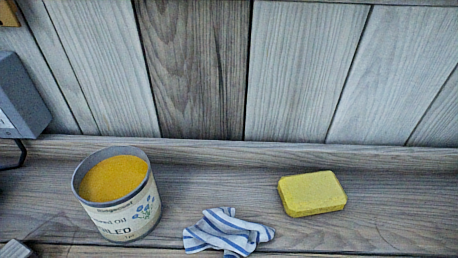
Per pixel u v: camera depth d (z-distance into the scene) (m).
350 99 0.391
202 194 0.400
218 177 0.424
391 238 0.356
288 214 0.369
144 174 0.329
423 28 0.318
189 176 0.424
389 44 0.332
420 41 0.329
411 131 0.431
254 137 0.447
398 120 0.415
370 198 0.402
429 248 0.347
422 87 0.374
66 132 0.449
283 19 0.315
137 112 0.416
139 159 0.347
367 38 0.328
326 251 0.342
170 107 0.408
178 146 0.412
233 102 0.399
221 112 0.412
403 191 0.413
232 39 0.333
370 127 0.427
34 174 0.418
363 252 0.342
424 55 0.341
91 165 0.332
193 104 0.403
